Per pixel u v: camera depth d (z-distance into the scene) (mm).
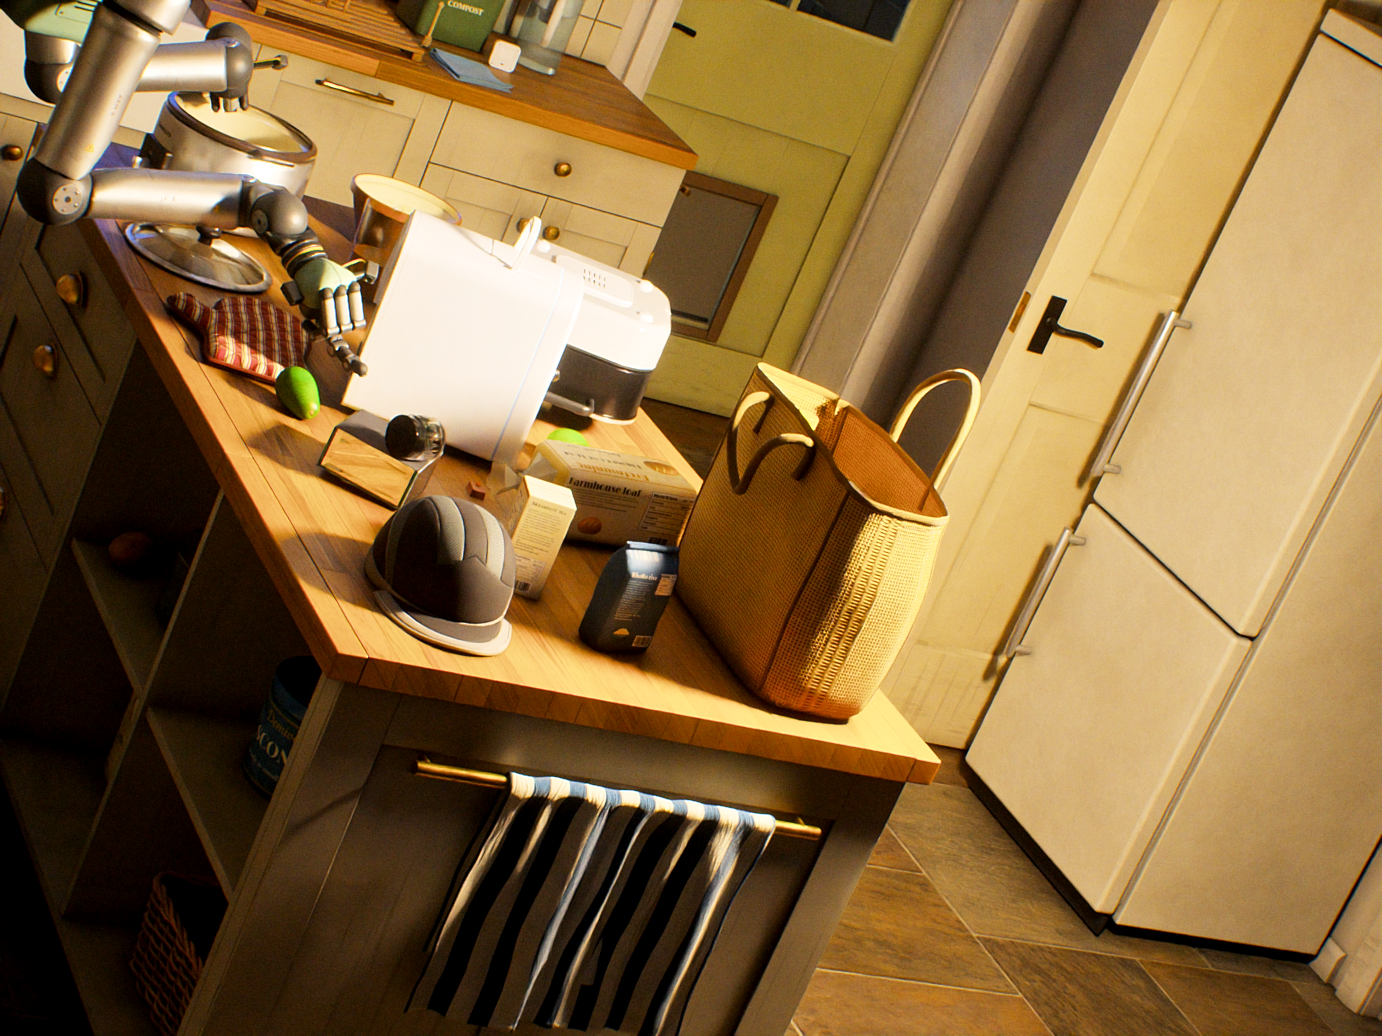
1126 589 6047
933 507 3916
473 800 3702
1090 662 6101
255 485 3863
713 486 4071
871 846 3990
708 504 4069
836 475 3796
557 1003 3842
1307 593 5751
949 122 7790
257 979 3692
